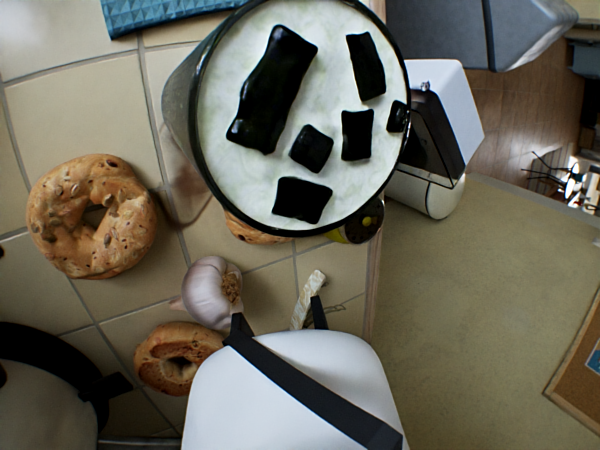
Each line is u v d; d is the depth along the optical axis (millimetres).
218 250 247
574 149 3995
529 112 2405
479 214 1395
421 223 1353
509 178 2593
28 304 171
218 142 67
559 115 2992
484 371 626
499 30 731
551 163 3318
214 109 64
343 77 78
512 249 1091
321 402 63
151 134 186
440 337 752
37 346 165
